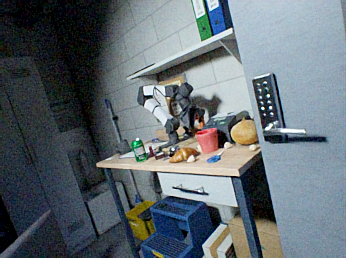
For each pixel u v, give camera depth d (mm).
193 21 1426
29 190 1985
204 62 1461
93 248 2231
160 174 1159
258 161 947
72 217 2212
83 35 2359
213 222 1778
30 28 2531
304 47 596
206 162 954
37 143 2055
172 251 1515
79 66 2616
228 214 1712
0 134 1874
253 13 668
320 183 672
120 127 2394
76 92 2832
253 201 1521
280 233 836
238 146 1050
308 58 597
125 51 1969
